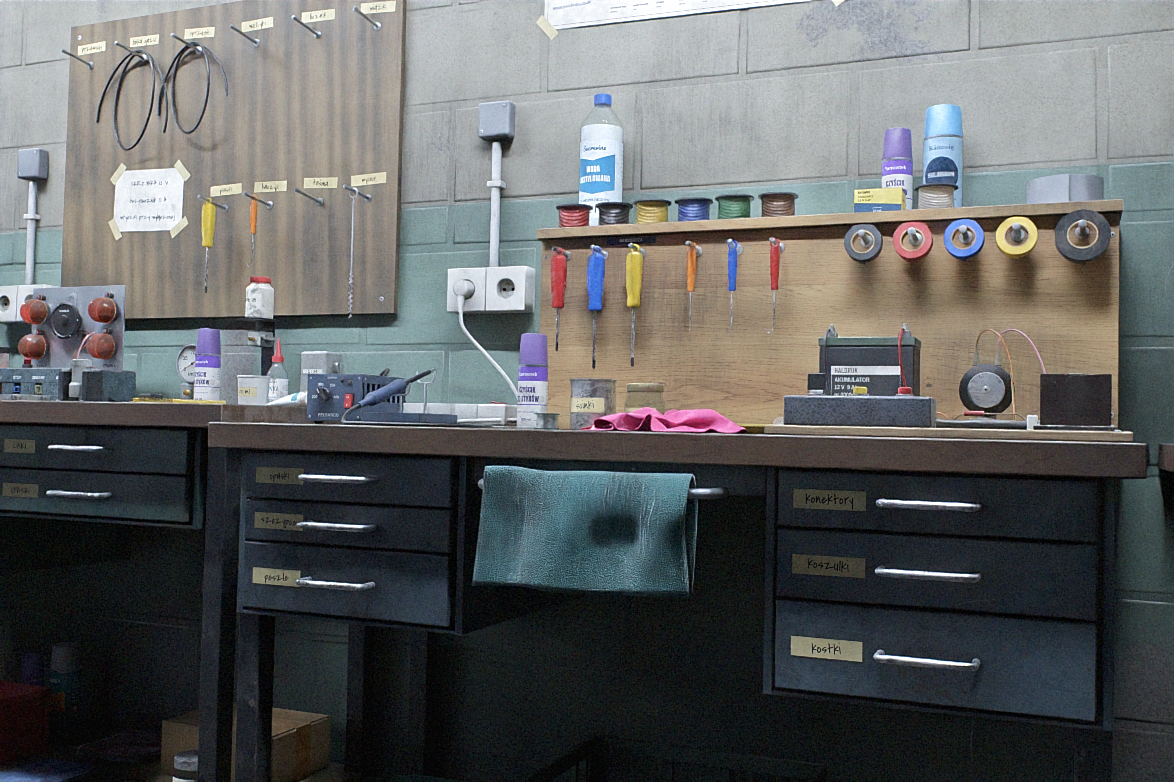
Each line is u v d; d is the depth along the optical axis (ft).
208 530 6.271
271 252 8.094
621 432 4.904
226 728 6.263
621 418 5.292
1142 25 6.048
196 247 8.355
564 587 4.750
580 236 6.564
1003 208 5.686
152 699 8.415
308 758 7.344
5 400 6.679
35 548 7.502
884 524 4.572
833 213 6.637
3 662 8.618
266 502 5.732
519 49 7.468
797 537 4.703
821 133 6.683
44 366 8.413
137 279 8.558
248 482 5.780
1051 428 4.349
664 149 7.048
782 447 4.633
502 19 7.526
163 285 8.459
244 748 5.791
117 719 8.534
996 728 6.181
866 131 6.582
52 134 9.030
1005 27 6.310
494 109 7.394
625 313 6.478
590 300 6.409
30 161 8.959
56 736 8.136
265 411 6.396
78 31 8.892
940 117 6.179
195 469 6.302
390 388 6.103
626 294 6.480
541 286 6.687
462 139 7.599
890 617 4.548
